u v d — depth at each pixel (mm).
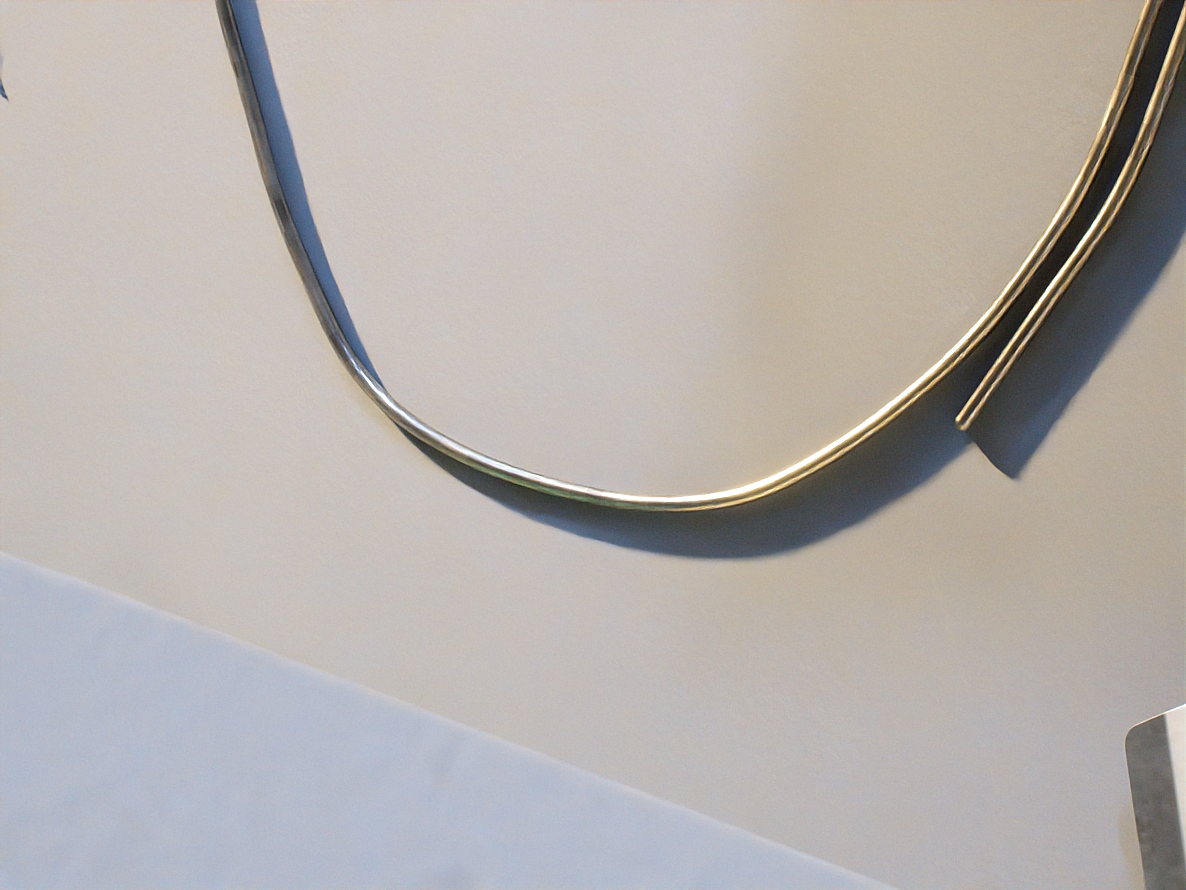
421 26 303
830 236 287
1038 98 279
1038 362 279
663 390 293
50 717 57
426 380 303
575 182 297
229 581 311
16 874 53
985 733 281
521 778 62
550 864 60
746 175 290
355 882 57
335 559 307
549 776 63
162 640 61
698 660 292
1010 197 280
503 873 59
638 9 294
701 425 292
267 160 308
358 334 306
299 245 307
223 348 312
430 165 303
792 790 288
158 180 315
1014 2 280
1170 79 273
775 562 289
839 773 286
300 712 61
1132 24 276
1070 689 278
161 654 61
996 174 281
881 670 285
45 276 320
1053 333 279
